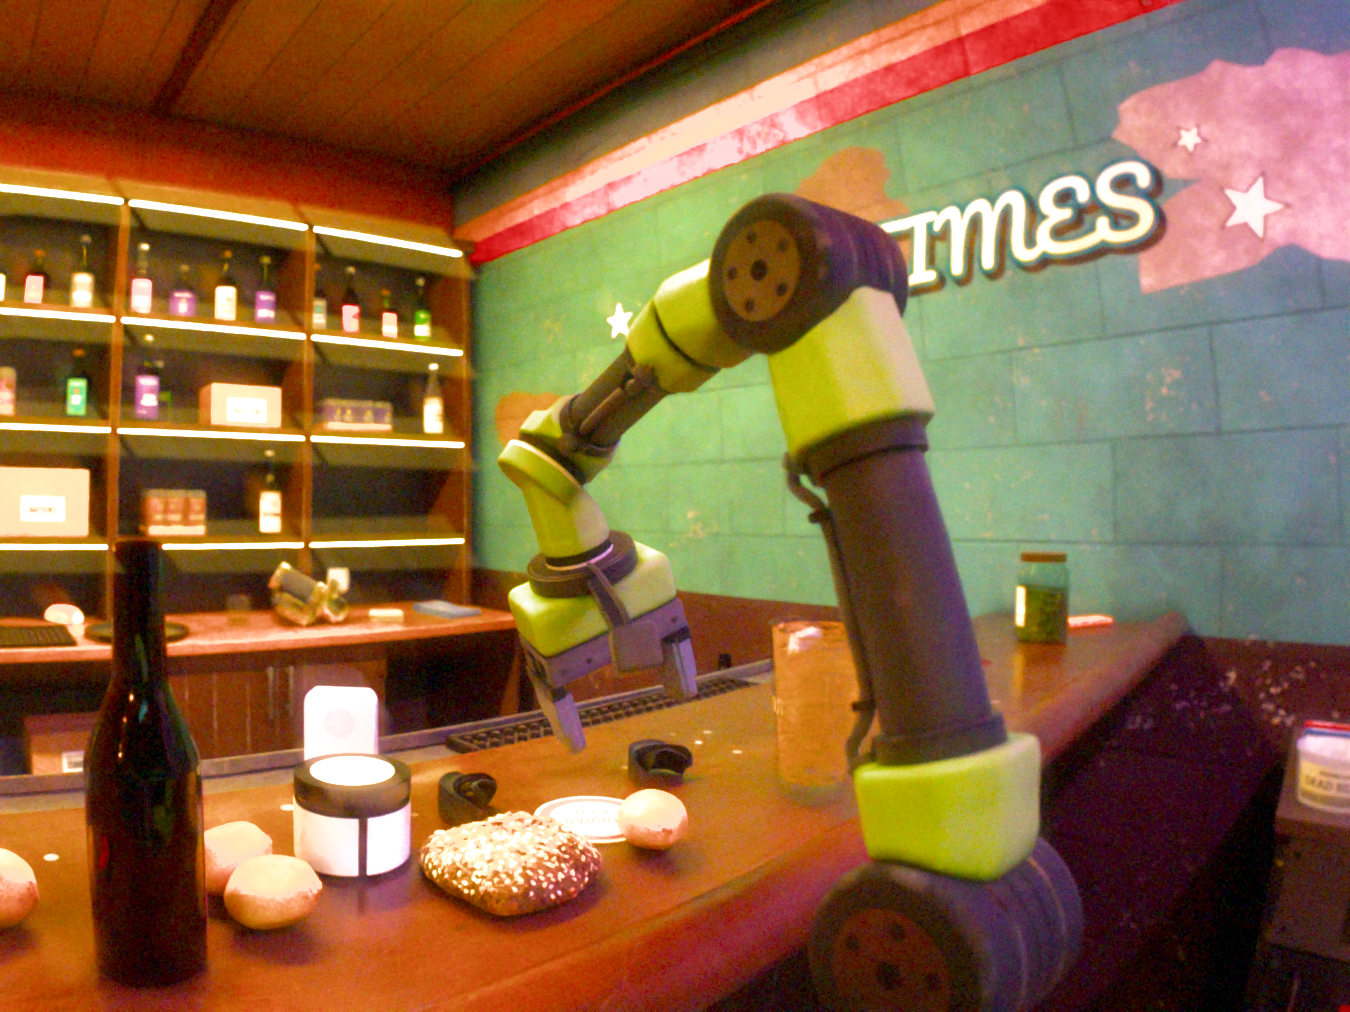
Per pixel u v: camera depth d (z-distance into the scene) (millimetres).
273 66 2461
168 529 2456
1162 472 1088
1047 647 1002
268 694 2214
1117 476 1166
